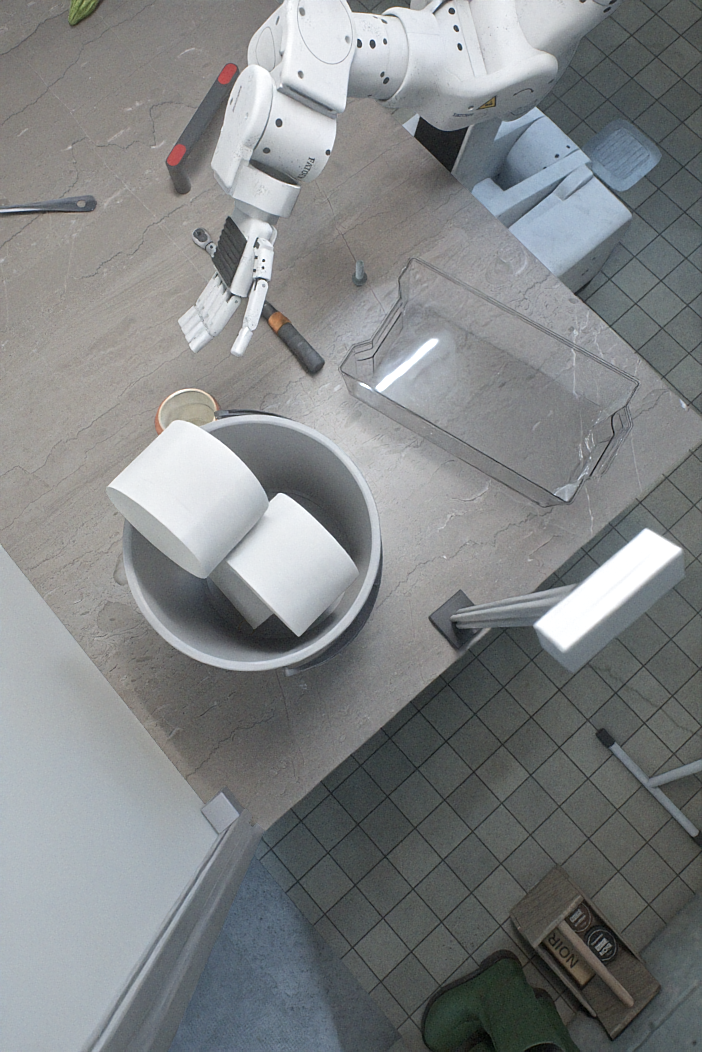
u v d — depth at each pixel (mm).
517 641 1690
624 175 1881
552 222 1459
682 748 1638
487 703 1668
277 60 666
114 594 949
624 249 1850
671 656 1673
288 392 989
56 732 695
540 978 1566
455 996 1521
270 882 1615
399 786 1643
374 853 1620
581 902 1562
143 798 755
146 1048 412
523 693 1669
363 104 1061
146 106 1072
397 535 951
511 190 1400
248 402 988
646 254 1846
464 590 936
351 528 872
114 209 1045
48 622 902
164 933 542
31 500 974
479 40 776
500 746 1651
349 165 1045
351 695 918
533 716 1660
